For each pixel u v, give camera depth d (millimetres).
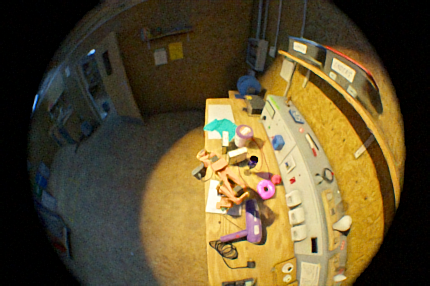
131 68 1437
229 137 827
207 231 494
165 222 1223
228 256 418
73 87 1066
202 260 976
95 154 1740
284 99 749
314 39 303
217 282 328
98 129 2211
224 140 699
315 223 317
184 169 1657
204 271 886
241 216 539
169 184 1519
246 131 712
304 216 400
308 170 423
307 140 513
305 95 590
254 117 970
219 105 1052
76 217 872
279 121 663
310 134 547
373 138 152
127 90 1495
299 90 640
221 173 404
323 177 390
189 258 981
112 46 777
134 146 1875
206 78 1866
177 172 1627
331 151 432
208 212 551
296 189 499
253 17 879
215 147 779
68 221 710
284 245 425
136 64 1406
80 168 1496
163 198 1402
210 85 1986
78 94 1306
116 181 1466
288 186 575
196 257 995
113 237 949
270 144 805
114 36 637
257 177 663
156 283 685
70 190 1132
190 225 1228
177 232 1165
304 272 240
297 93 670
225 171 413
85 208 1058
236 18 954
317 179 390
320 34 234
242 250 434
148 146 1878
